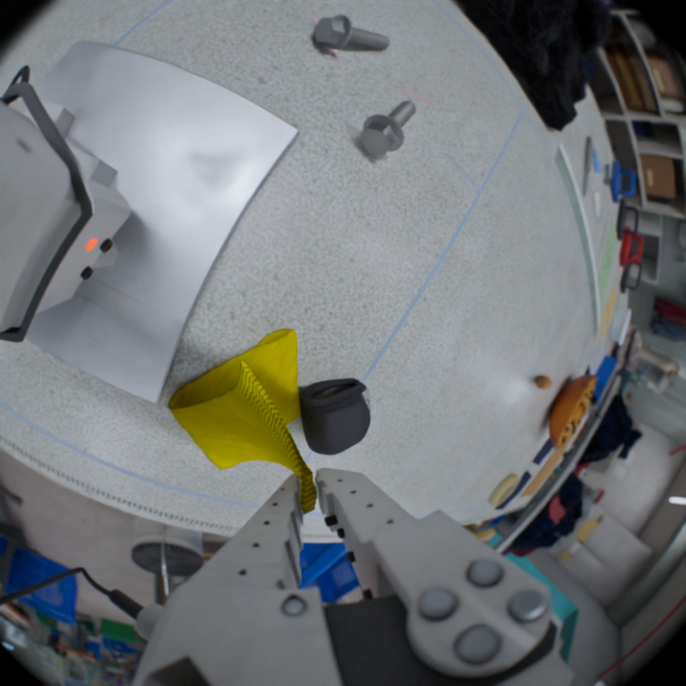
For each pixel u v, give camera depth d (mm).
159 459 152
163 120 81
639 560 979
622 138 641
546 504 1510
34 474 672
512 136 169
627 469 3062
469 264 197
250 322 148
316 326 165
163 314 117
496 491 453
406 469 265
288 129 107
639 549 1091
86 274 66
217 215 111
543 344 307
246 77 93
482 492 424
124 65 54
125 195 89
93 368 108
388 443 234
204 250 115
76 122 58
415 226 166
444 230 176
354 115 123
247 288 141
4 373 83
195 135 91
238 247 131
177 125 85
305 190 133
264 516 65
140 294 109
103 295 100
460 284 200
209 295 133
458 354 228
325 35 83
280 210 132
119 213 62
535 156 189
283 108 109
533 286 249
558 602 1274
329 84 110
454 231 180
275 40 86
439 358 219
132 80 62
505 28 90
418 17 96
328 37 83
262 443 152
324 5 78
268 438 132
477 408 279
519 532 1505
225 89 86
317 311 162
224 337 145
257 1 65
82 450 125
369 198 148
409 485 282
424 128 141
